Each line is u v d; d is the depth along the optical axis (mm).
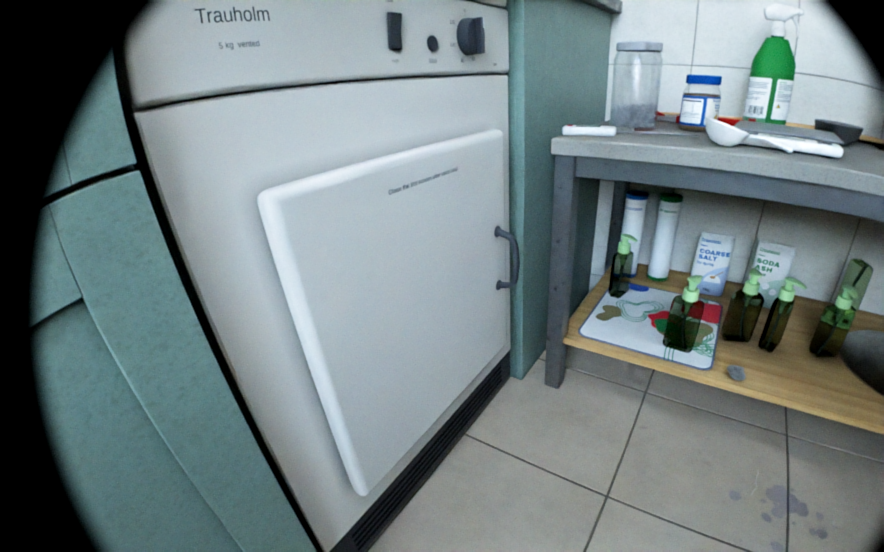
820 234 993
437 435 788
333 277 431
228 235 352
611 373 1068
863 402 702
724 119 822
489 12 596
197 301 351
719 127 601
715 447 837
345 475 572
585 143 697
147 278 278
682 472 790
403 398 597
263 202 352
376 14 421
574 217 807
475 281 702
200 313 361
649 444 858
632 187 1210
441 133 580
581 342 927
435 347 640
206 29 281
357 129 449
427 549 679
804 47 821
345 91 421
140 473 304
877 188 494
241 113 333
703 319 983
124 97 261
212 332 366
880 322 935
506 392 1019
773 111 792
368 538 660
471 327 729
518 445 873
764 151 603
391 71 464
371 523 658
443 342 657
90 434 263
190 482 347
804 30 801
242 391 402
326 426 518
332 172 409
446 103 572
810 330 923
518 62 685
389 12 427
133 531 301
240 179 349
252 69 325
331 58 390
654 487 765
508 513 736
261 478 412
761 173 575
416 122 529
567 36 806
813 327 934
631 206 1092
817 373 787
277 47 339
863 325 928
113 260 254
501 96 694
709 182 637
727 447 834
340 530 589
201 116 304
